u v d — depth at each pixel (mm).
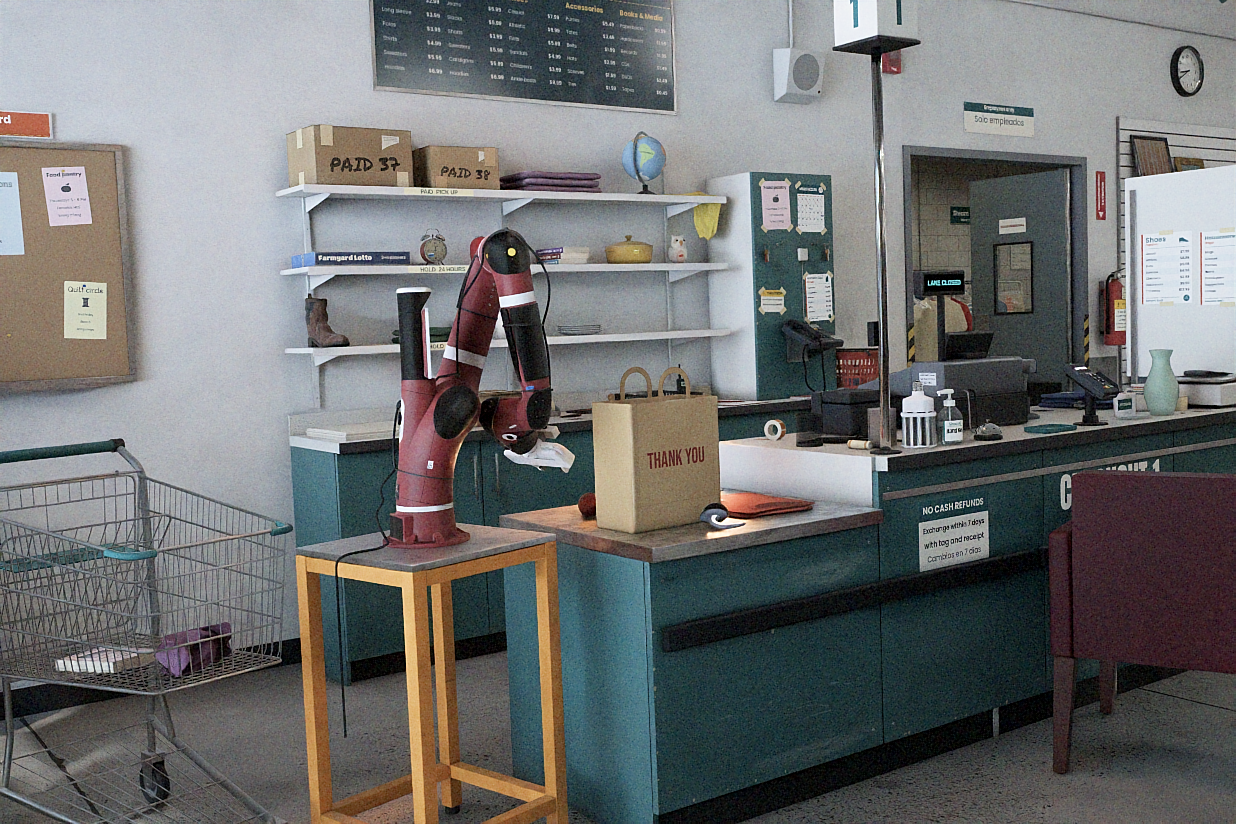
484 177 5086
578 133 5668
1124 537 3378
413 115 5206
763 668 3257
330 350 4719
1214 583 3268
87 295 4495
